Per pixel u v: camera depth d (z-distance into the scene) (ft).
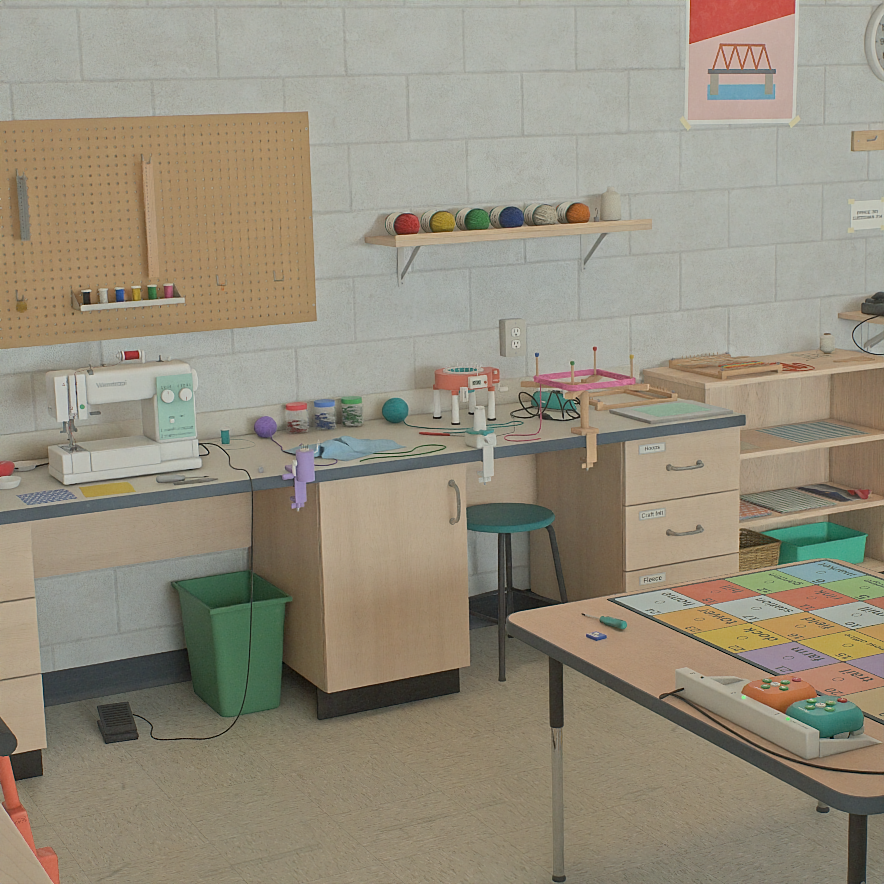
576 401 17.000
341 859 12.956
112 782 14.552
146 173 15.786
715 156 18.907
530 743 15.166
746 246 19.311
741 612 12.168
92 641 16.559
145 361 16.351
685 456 16.978
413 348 17.621
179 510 16.497
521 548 18.599
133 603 16.684
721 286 19.230
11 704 14.269
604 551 17.191
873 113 19.801
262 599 16.550
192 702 16.441
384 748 15.144
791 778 9.381
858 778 9.223
